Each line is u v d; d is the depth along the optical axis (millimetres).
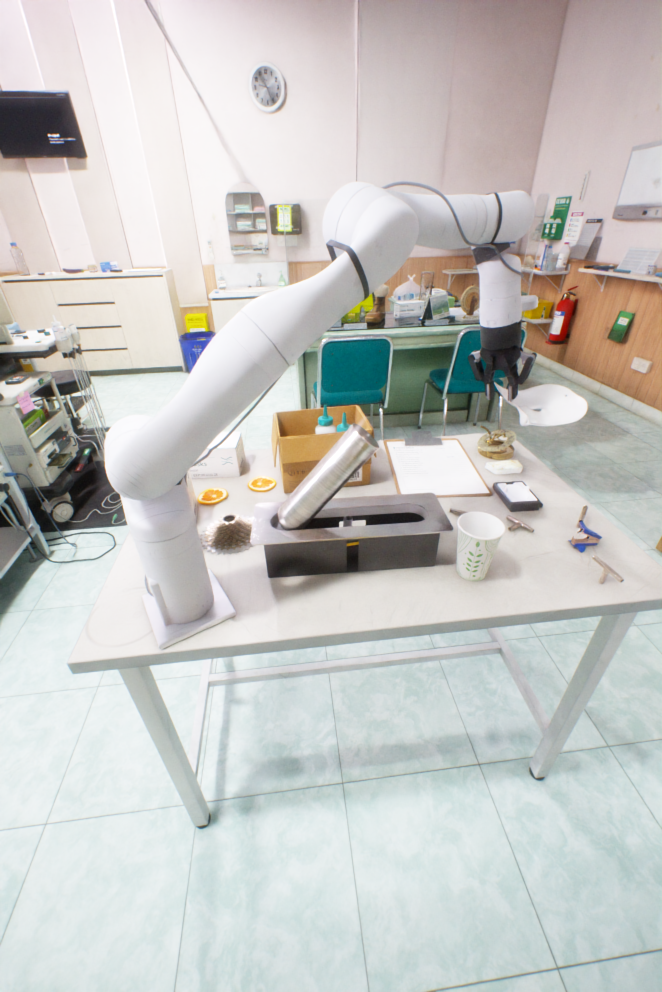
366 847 1052
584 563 798
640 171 3059
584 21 3540
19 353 2114
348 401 2500
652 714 1316
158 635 665
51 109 3592
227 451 1065
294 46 3662
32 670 1502
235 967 886
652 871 1000
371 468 1129
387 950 902
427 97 3927
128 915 958
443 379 2723
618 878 991
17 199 3990
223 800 1146
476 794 1144
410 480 1063
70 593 1819
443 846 1050
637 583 751
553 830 1072
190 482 940
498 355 844
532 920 935
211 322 4778
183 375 4515
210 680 1241
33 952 912
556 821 1088
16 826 1107
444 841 1058
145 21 3470
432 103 3954
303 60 3716
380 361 2303
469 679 1432
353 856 1038
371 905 962
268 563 764
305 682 1437
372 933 924
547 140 4126
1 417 1916
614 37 3256
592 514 929
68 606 1757
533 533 878
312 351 2720
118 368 4509
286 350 522
